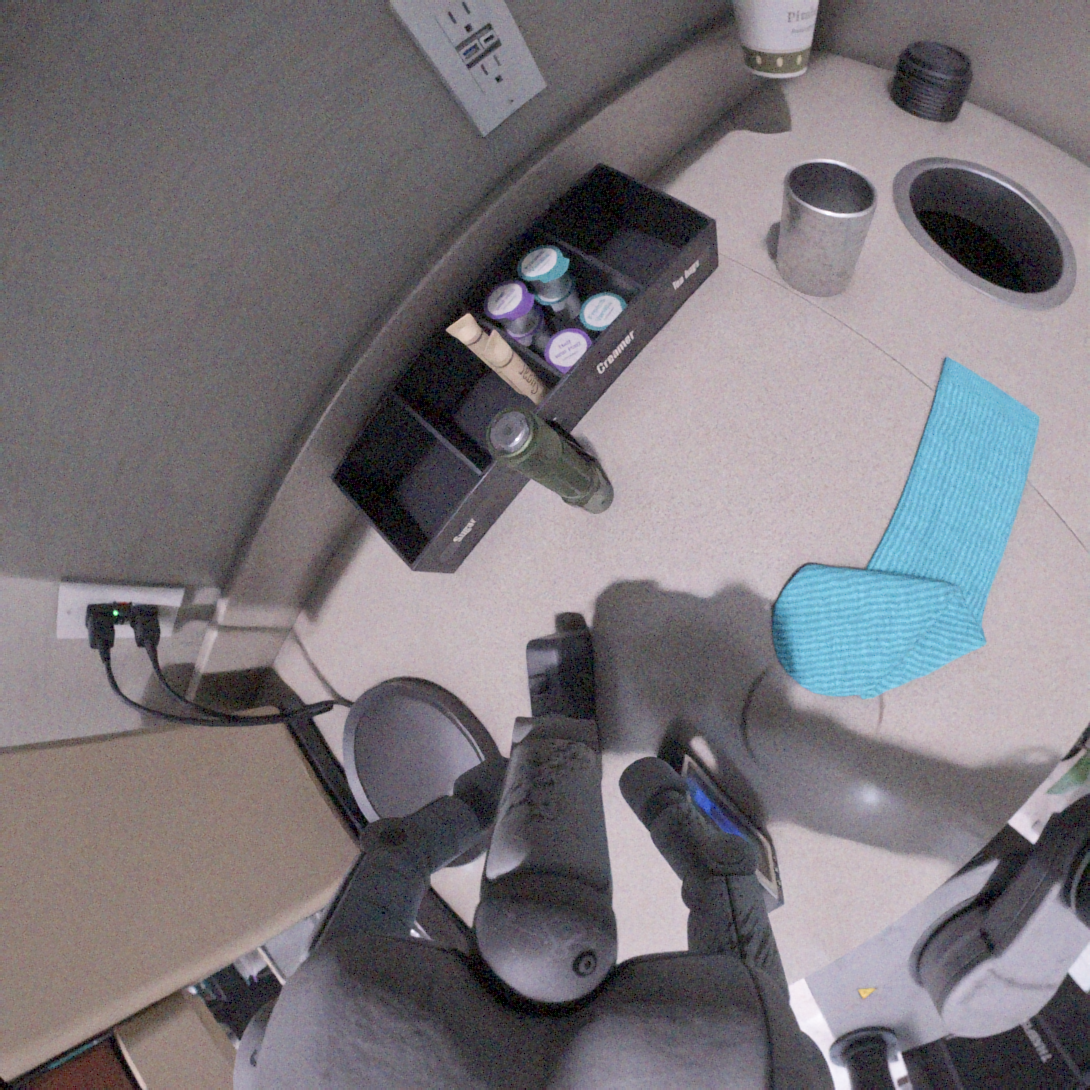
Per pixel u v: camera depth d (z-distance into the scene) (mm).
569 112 224
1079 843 116
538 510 311
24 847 90
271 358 232
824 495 234
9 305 80
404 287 265
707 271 270
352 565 383
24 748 129
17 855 83
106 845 137
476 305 283
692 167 291
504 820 61
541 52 170
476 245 263
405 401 288
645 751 260
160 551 247
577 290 317
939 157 189
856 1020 199
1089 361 140
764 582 245
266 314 208
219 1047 88
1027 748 147
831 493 232
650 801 131
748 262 266
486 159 225
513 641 307
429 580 343
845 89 227
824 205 203
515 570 313
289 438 289
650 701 264
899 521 209
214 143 111
